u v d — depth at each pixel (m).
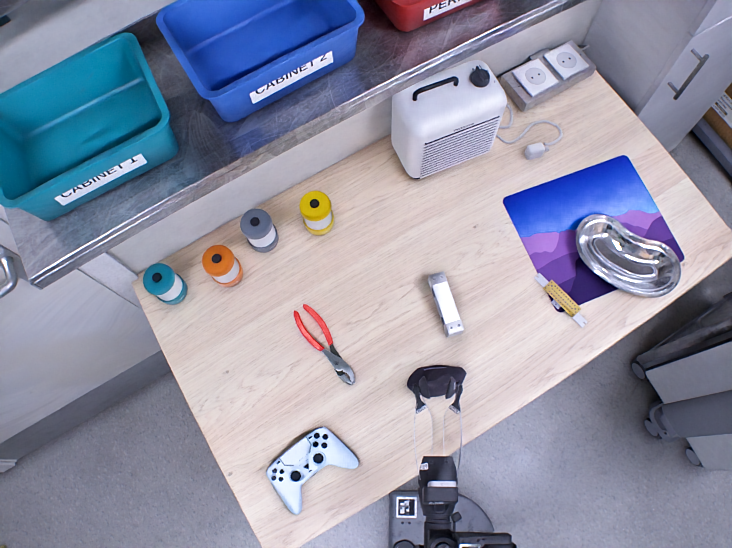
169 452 1.807
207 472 1.783
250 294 1.186
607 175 1.241
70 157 0.649
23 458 1.812
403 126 1.092
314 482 1.060
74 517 1.745
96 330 1.333
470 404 1.095
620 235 1.170
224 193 1.139
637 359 1.753
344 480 1.059
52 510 1.753
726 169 1.992
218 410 1.111
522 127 1.291
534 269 1.179
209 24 0.674
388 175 1.263
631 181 1.234
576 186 1.235
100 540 1.720
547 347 1.125
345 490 1.053
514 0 0.704
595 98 1.311
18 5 0.337
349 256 1.205
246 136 0.651
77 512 1.750
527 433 1.783
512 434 1.785
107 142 0.653
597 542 1.661
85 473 1.792
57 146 0.655
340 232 1.223
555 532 1.679
